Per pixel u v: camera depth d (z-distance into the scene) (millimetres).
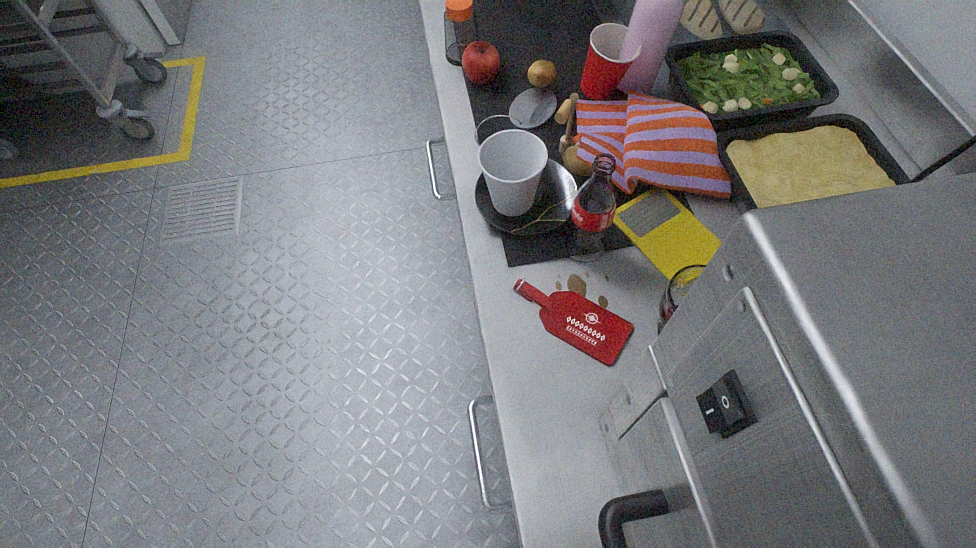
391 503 1367
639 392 404
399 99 2168
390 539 1324
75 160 2058
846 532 186
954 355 188
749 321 226
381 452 1435
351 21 2459
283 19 2488
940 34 714
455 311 1650
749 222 223
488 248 696
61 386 1571
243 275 1750
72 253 1825
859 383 184
